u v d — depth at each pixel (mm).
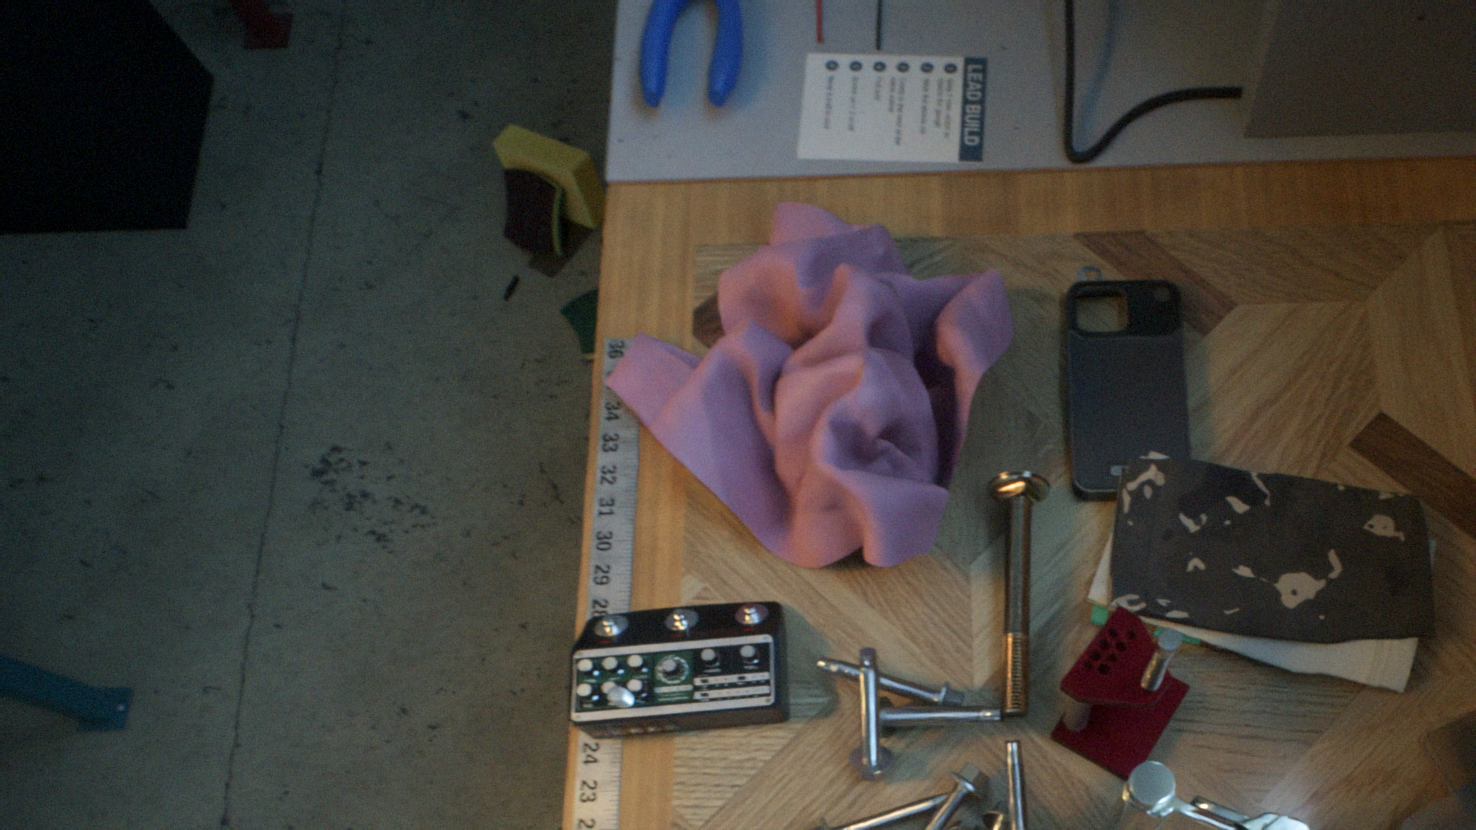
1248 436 602
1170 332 604
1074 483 583
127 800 1474
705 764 553
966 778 525
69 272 1693
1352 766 553
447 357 1654
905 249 633
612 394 608
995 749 555
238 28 1818
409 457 1610
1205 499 568
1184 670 566
